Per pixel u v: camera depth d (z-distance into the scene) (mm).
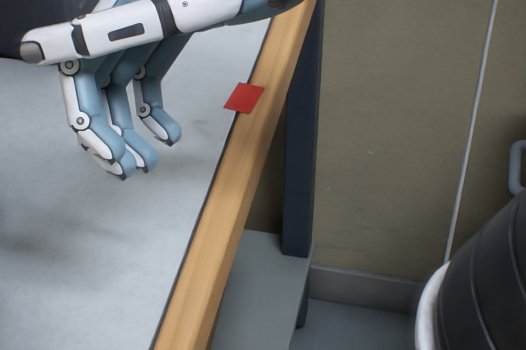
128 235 647
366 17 1439
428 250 1692
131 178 684
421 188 1612
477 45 1431
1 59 774
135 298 611
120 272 625
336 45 1478
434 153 1564
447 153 1559
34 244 641
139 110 547
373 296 1768
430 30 1431
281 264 1628
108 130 495
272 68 769
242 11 486
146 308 605
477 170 1568
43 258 633
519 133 1510
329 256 1747
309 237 1620
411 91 1502
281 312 1559
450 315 290
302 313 1720
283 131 1597
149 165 527
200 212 666
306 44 1383
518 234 276
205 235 648
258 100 742
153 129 542
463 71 1462
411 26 1433
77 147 705
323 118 1565
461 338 284
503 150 1535
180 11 474
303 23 832
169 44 550
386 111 1533
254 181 711
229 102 740
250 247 1653
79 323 597
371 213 1666
